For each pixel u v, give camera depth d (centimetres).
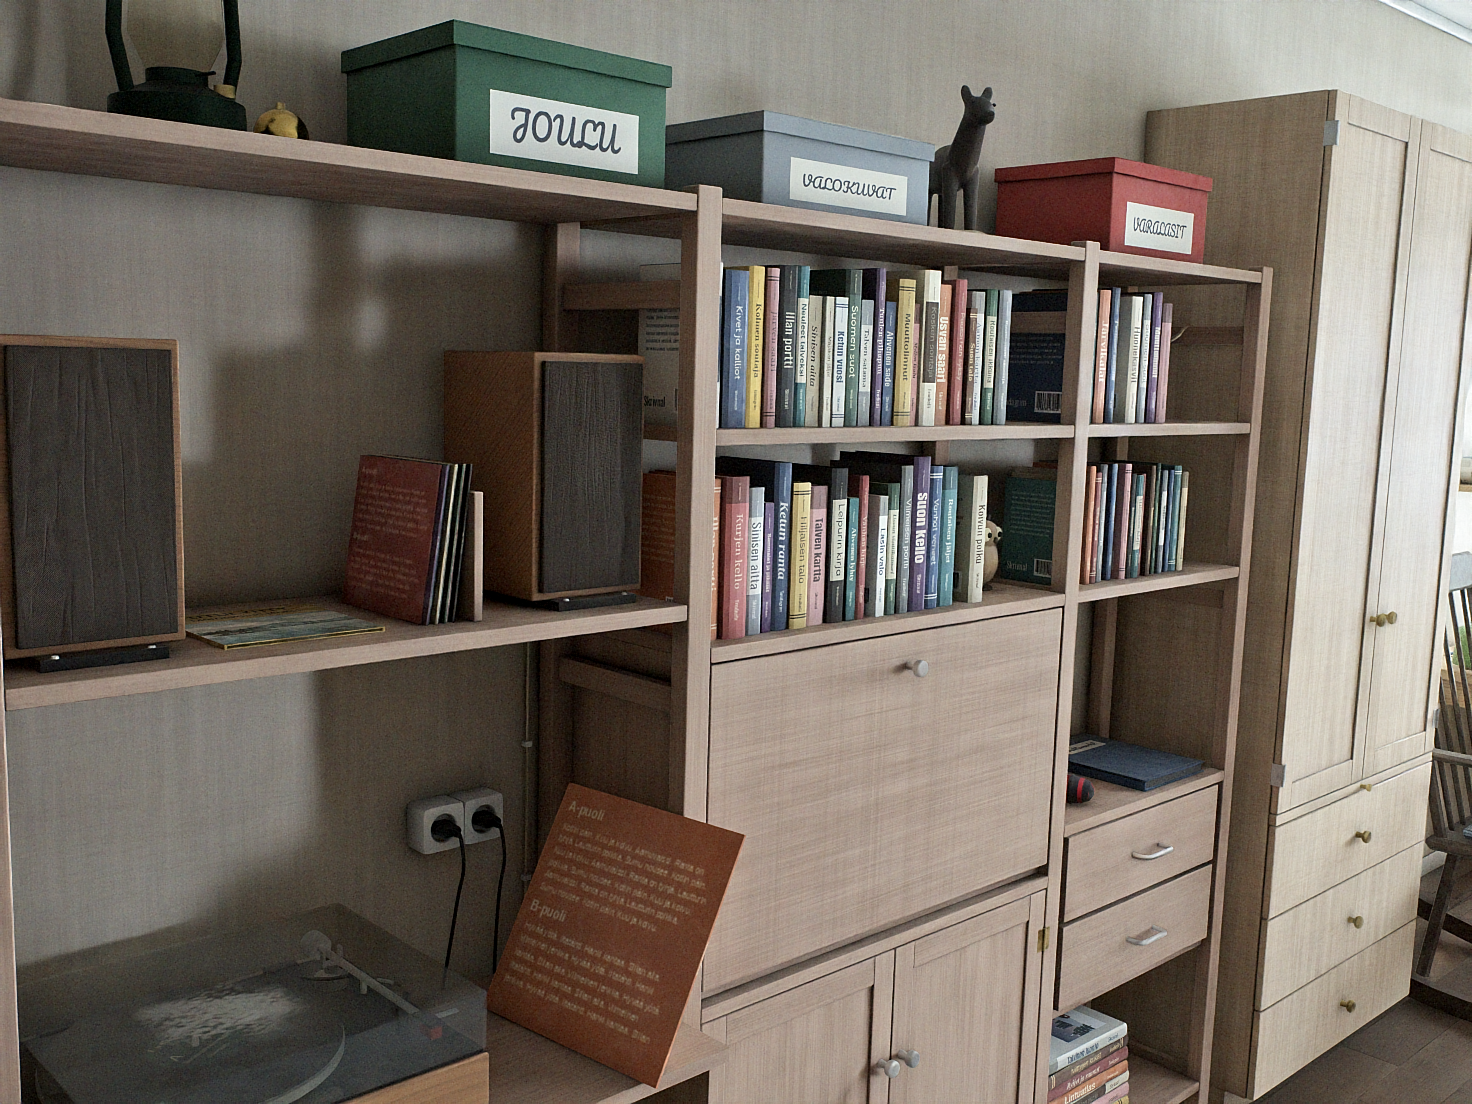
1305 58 338.9
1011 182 254.5
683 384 176.5
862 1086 215.7
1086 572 247.4
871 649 204.3
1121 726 310.3
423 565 160.6
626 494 177.7
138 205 159.2
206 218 164.5
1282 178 275.3
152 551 138.0
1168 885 272.9
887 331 204.1
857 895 208.8
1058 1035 270.5
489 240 190.8
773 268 186.5
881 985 215.2
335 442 179.0
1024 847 237.5
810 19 226.5
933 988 225.2
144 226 159.9
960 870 225.8
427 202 171.3
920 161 204.8
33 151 136.5
